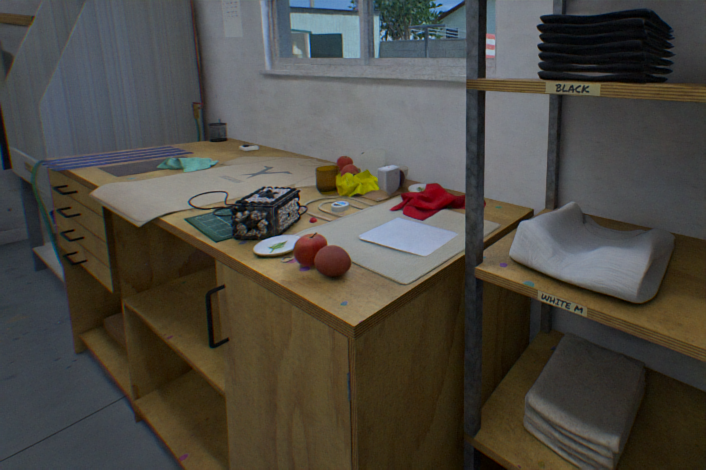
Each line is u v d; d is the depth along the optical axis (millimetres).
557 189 1153
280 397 799
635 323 625
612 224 1042
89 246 1483
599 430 785
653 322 628
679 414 929
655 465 808
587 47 680
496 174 1294
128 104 2119
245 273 824
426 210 1145
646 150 1023
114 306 1911
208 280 1514
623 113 1045
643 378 975
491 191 1314
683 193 986
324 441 722
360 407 660
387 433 724
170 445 1295
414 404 785
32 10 2908
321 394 710
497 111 1263
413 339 763
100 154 1784
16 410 1531
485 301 997
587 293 707
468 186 779
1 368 1737
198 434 1330
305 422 754
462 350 923
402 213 1131
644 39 642
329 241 925
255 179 1428
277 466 838
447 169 1409
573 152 1136
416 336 770
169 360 1536
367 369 665
